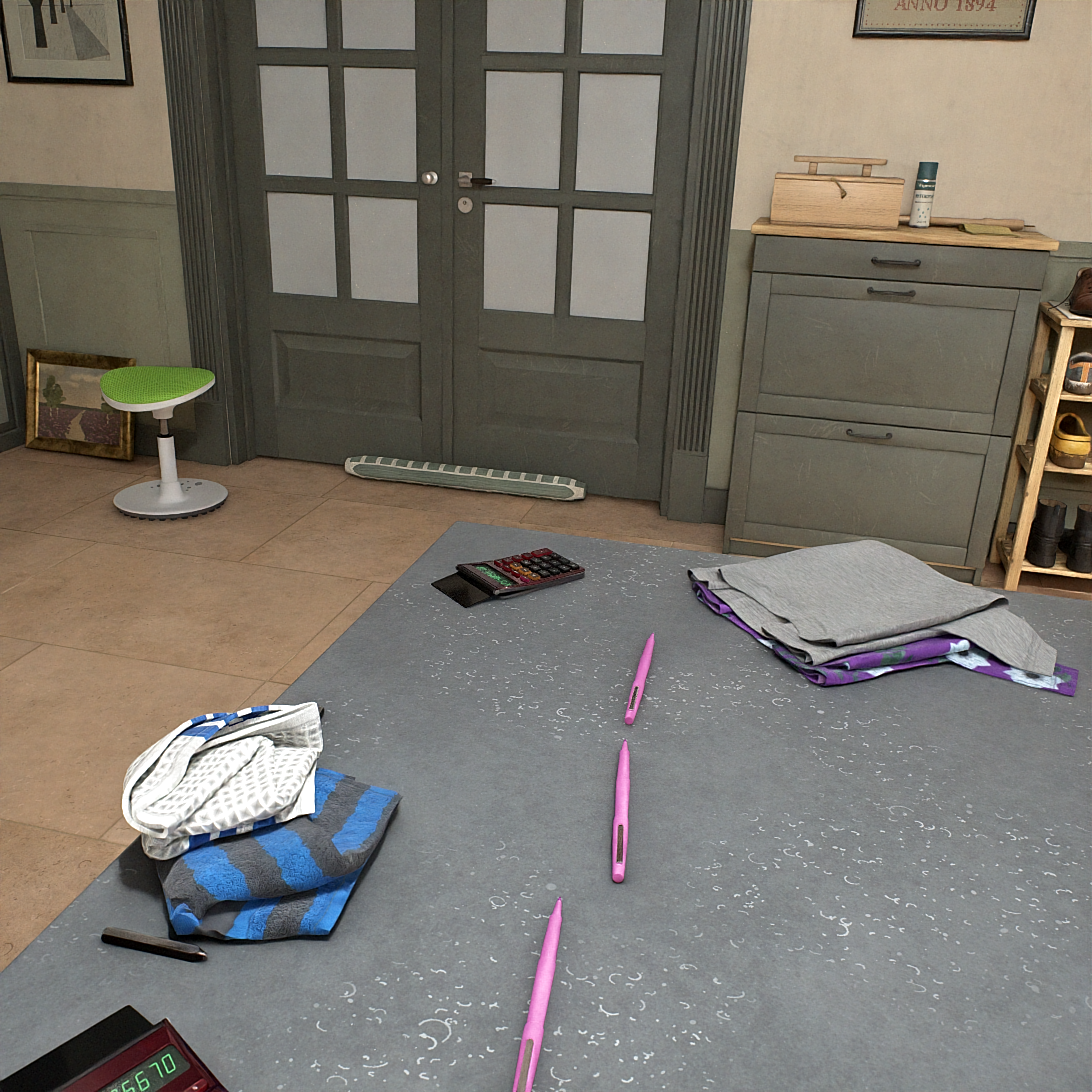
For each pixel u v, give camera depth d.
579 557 1.102
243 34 3.418
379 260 3.593
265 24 3.406
